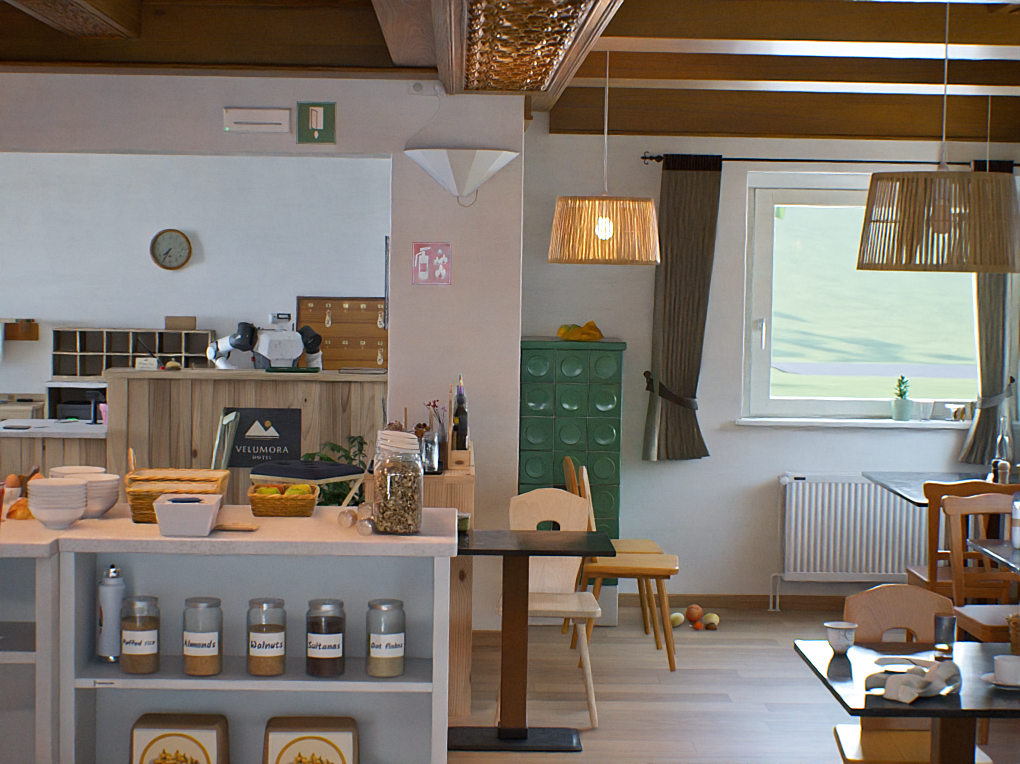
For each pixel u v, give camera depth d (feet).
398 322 29.416
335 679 17.298
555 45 21.930
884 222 16.276
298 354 39.643
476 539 23.799
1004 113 32.718
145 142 29.149
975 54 23.176
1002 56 23.346
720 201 32.795
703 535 33.153
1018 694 15.794
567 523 25.818
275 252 43.834
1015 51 22.755
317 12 28.148
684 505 33.112
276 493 18.680
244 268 43.840
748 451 33.079
